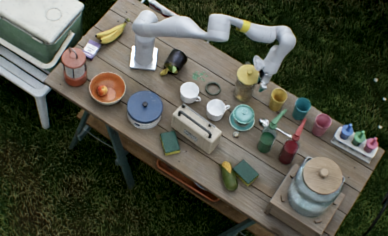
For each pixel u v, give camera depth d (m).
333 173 2.788
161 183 3.961
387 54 4.487
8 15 3.545
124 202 3.889
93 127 3.745
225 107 3.267
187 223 3.851
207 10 4.533
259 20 4.544
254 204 3.122
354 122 4.258
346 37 4.545
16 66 4.196
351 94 4.348
